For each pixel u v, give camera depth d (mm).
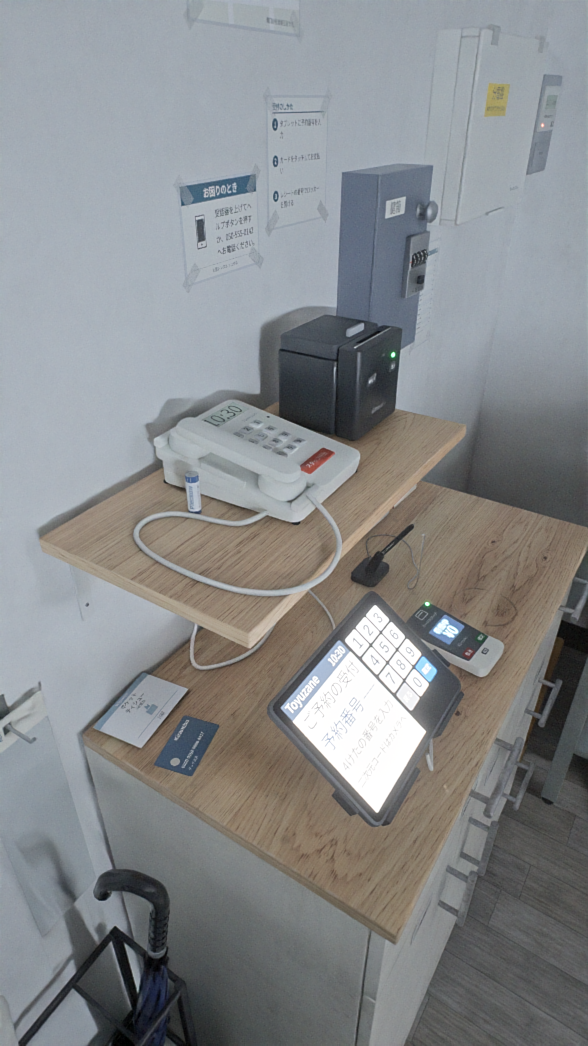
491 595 1155
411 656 871
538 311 1918
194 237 809
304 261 1029
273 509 731
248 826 788
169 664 1014
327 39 913
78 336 710
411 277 1190
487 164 1319
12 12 554
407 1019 1225
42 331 670
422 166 1131
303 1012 924
